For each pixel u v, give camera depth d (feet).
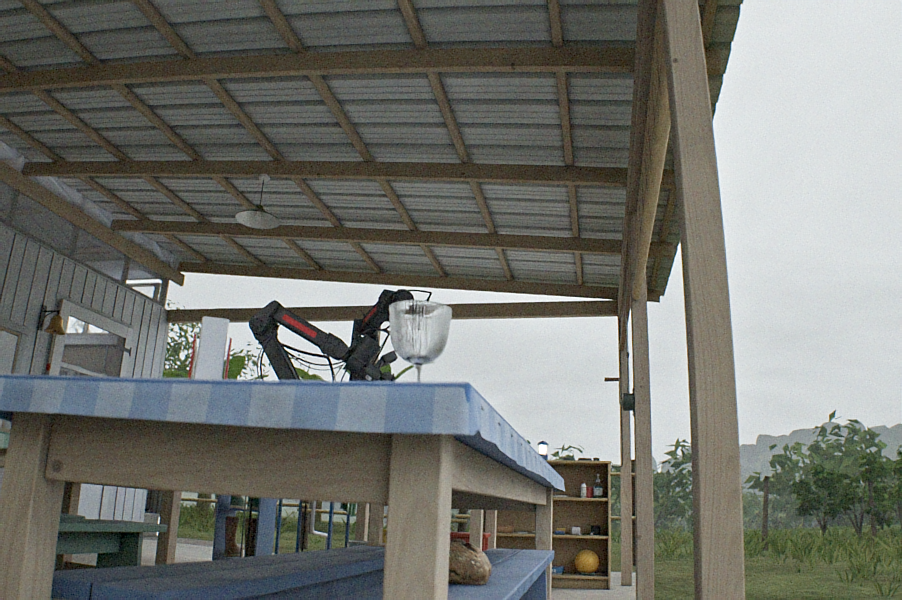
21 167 16.972
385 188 15.993
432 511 2.783
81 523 8.499
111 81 11.973
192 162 15.710
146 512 29.029
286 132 14.309
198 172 15.583
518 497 6.203
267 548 19.832
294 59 11.155
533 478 7.402
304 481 2.985
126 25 11.145
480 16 10.036
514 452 3.910
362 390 2.770
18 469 3.231
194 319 23.127
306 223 19.319
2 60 12.373
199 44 11.531
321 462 2.996
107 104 13.904
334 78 12.179
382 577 8.007
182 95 13.254
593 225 16.923
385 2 9.986
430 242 18.075
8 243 16.501
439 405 2.683
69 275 18.716
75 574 3.604
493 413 3.249
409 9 9.838
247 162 15.378
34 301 17.363
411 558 2.741
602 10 9.580
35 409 3.047
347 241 19.821
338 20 10.519
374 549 8.043
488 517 15.323
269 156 15.498
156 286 23.750
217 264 23.666
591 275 20.419
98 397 3.004
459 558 4.651
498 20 10.071
